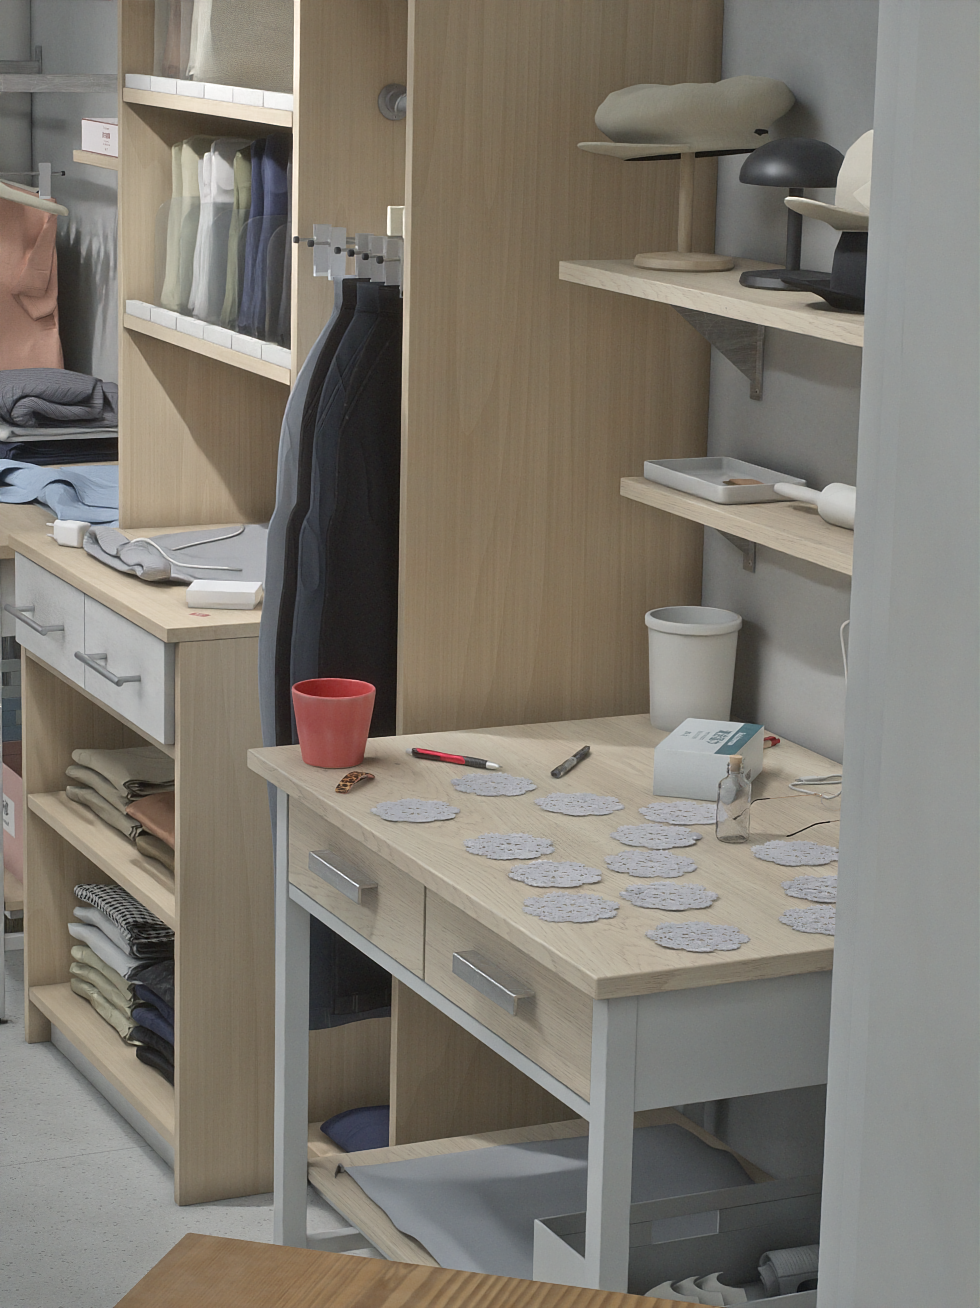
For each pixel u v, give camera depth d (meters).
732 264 4.016
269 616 4.325
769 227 4.130
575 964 3.217
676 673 4.170
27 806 5.269
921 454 2.314
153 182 5.140
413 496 4.151
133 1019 5.053
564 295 4.185
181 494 5.271
